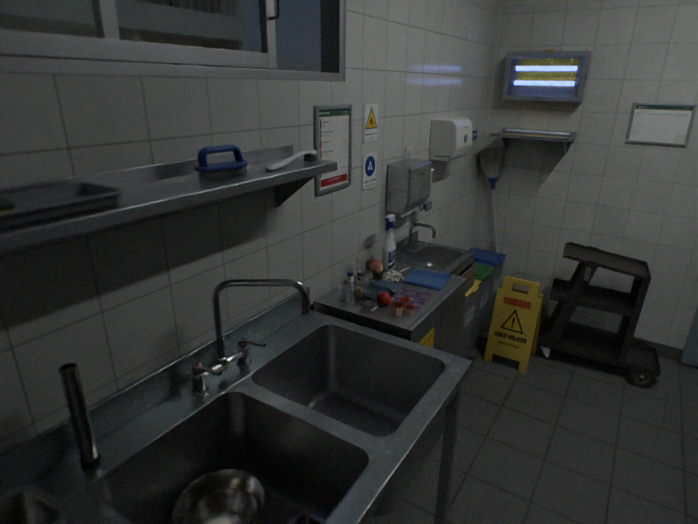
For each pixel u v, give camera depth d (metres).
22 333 1.012
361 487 1.069
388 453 1.169
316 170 1.465
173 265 1.315
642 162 2.971
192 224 1.342
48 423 1.102
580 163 3.158
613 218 3.154
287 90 1.565
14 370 1.014
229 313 1.548
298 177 1.396
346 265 2.137
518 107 3.257
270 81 1.490
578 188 3.212
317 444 1.271
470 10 2.762
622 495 2.143
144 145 1.165
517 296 3.011
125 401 1.235
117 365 1.228
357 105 1.944
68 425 1.112
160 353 1.340
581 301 2.953
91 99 1.034
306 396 1.780
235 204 1.470
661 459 2.356
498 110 3.332
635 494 2.149
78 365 1.136
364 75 1.942
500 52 3.211
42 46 0.948
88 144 1.049
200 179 1.228
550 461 2.328
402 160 2.387
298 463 1.340
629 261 3.015
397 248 2.548
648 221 3.051
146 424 1.249
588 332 3.296
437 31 2.443
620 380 2.987
